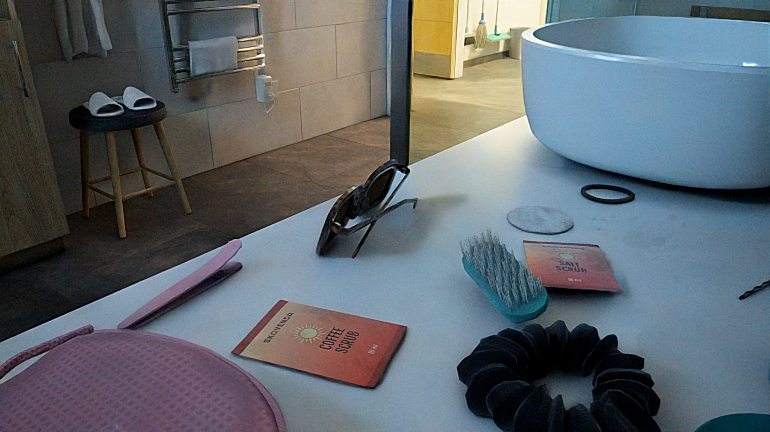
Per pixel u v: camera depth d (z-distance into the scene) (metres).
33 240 1.941
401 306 0.393
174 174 2.303
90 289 1.852
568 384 0.322
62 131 2.266
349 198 0.455
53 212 1.969
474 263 0.388
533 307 0.350
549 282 0.402
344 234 0.425
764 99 0.474
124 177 2.525
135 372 0.275
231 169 2.879
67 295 1.818
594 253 0.454
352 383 0.320
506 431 0.283
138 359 0.283
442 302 0.398
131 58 2.406
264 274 0.431
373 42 3.564
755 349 0.350
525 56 0.617
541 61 0.580
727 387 0.319
